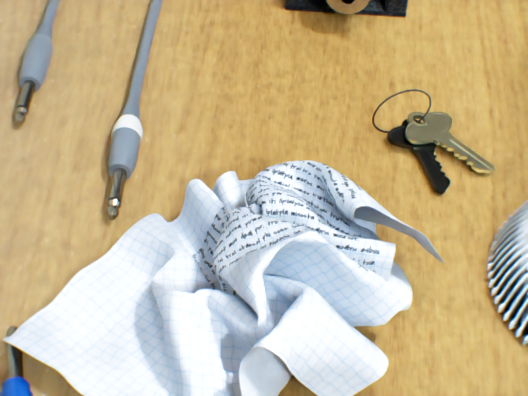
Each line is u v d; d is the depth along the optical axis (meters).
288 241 0.488
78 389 0.487
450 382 0.511
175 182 0.591
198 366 0.490
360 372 0.488
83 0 0.695
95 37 0.670
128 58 0.658
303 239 0.491
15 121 0.606
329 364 0.480
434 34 0.685
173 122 0.622
